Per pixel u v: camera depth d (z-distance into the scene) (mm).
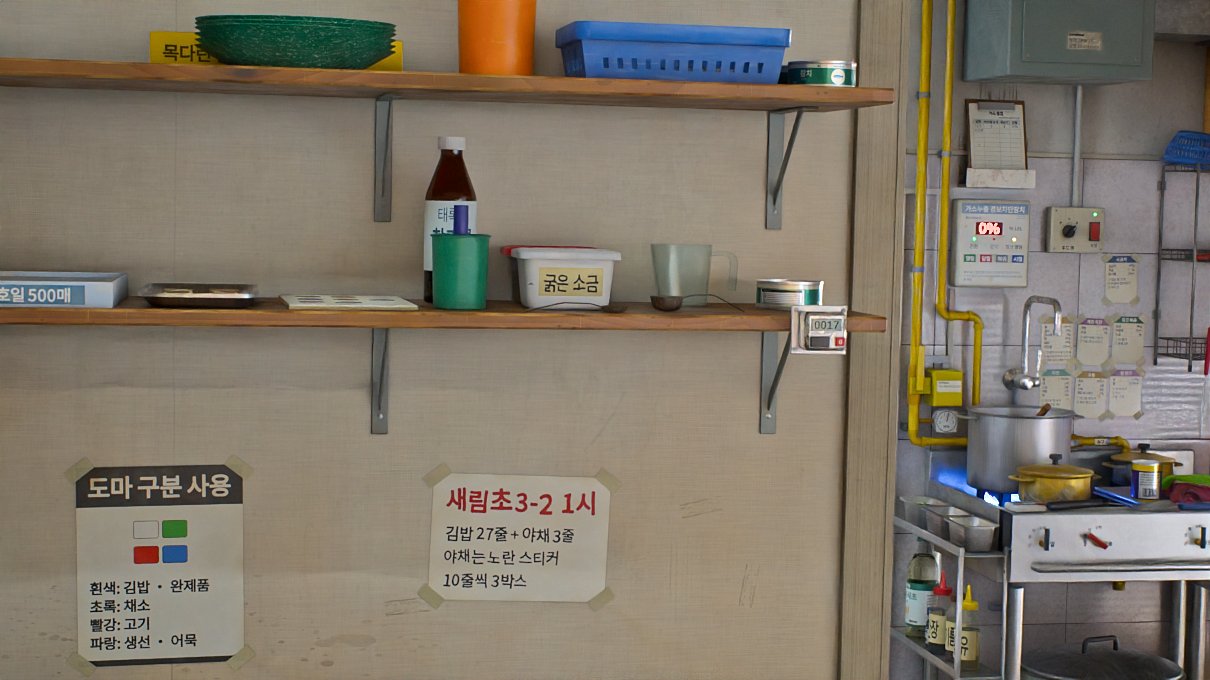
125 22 2482
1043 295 5194
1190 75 5228
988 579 5224
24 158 2471
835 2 2656
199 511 2543
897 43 2661
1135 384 5261
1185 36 5045
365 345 2569
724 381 2665
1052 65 4824
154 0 2487
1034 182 5099
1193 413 5301
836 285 2685
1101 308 5228
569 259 2386
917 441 5099
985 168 5092
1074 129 5177
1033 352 5201
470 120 2574
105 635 2532
